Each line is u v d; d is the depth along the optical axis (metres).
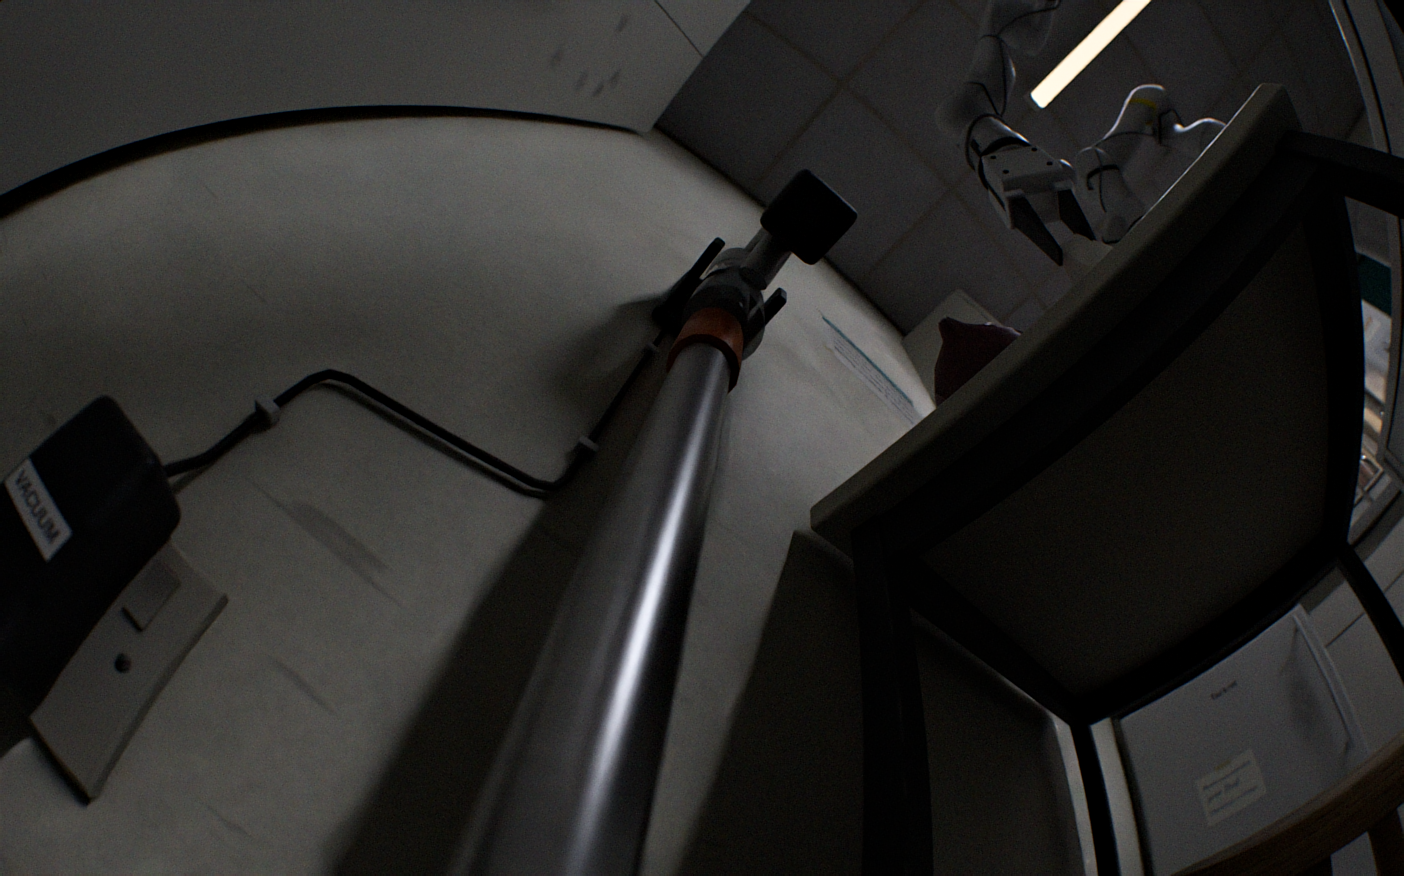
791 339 0.646
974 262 1.601
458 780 0.118
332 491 0.148
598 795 0.067
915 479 0.283
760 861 0.157
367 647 0.126
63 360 0.070
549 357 0.284
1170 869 0.353
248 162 0.195
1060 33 0.915
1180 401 0.200
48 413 0.061
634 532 0.124
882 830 0.151
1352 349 0.090
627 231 0.522
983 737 0.327
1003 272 1.589
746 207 1.355
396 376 0.200
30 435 0.051
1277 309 0.135
